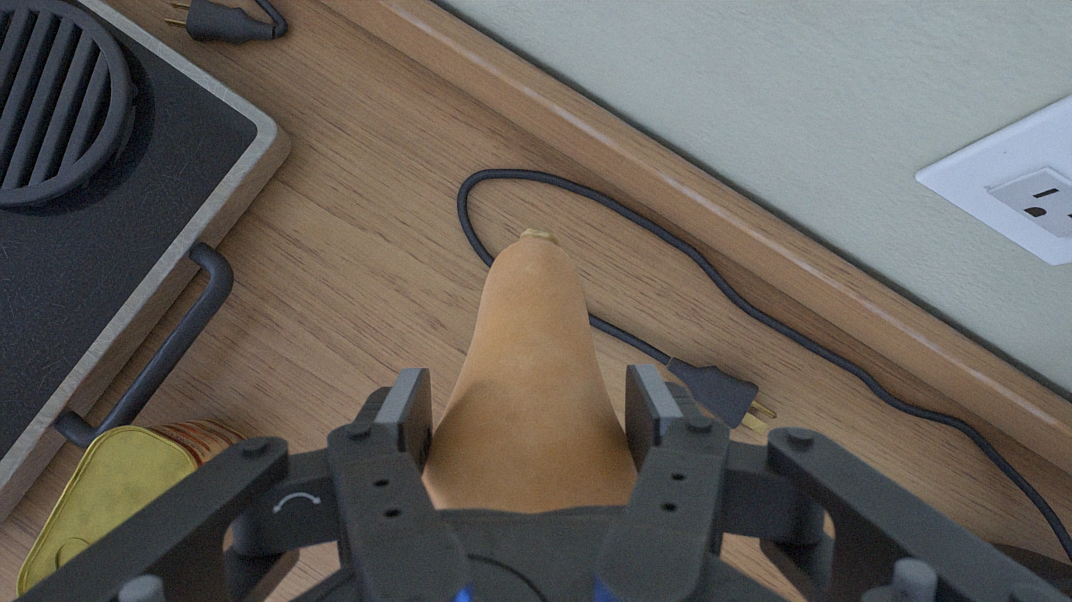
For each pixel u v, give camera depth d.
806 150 0.304
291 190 0.417
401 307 0.409
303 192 0.417
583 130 0.371
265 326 0.404
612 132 0.368
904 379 0.417
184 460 0.315
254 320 0.404
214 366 0.399
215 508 0.102
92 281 0.362
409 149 0.424
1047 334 0.324
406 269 0.413
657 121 0.363
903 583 0.085
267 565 0.118
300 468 0.124
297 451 0.395
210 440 0.351
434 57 0.403
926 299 0.367
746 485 0.123
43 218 0.365
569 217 0.422
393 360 0.405
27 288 0.360
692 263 0.422
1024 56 0.192
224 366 0.400
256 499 0.112
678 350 0.413
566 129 0.384
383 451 0.120
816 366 0.416
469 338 0.409
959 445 0.413
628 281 0.418
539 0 0.321
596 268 0.418
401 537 0.082
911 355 0.387
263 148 0.378
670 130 0.364
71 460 0.388
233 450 0.121
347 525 0.093
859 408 0.414
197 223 0.369
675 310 0.417
